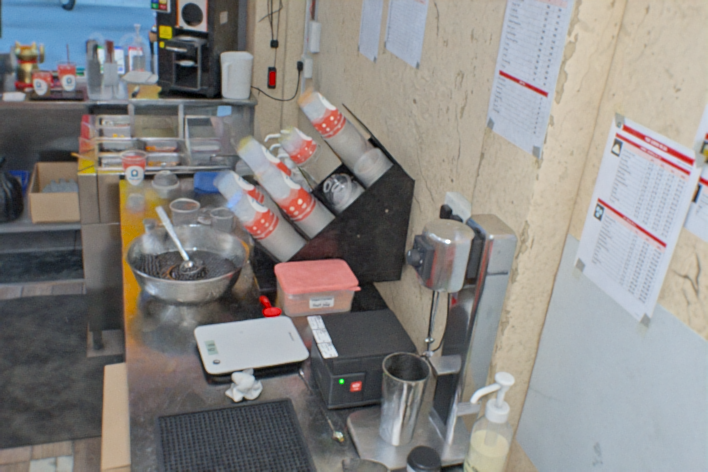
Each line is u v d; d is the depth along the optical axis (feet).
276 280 6.736
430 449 4.382
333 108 6.510
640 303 3.821
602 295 4.135
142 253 6.544
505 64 4.440
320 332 5.202
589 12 3.781
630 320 3.914
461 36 5.695
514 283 4.490
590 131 4.135
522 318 4.643
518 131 4.332
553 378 4.656
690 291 3.504
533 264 4.461
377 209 6.570
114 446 6.055
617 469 4.080
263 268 6.896
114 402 6.558
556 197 4.277
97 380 9.144
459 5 5.702
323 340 5.113
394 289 7.390
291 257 6.518
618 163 3.937
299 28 10.370
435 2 6.125
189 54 9.216
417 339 6.861
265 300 6.375
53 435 8.185
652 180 3.691
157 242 6.694
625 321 3.954
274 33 10.420
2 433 8.132
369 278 6.895
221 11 9.600
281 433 4.839
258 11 10.208
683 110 3.492
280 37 10.474
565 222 4.388
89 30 28.937
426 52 6.351
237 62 9.670
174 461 4.528
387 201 6.565
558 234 4.414
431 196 6.391
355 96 8.309
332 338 5.151
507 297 4.562
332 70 9.146
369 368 5.078
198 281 5.898
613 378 4.076
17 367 9.219
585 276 4.280
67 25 29.403
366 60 7.884
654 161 3.670
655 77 3.663
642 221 3.776
